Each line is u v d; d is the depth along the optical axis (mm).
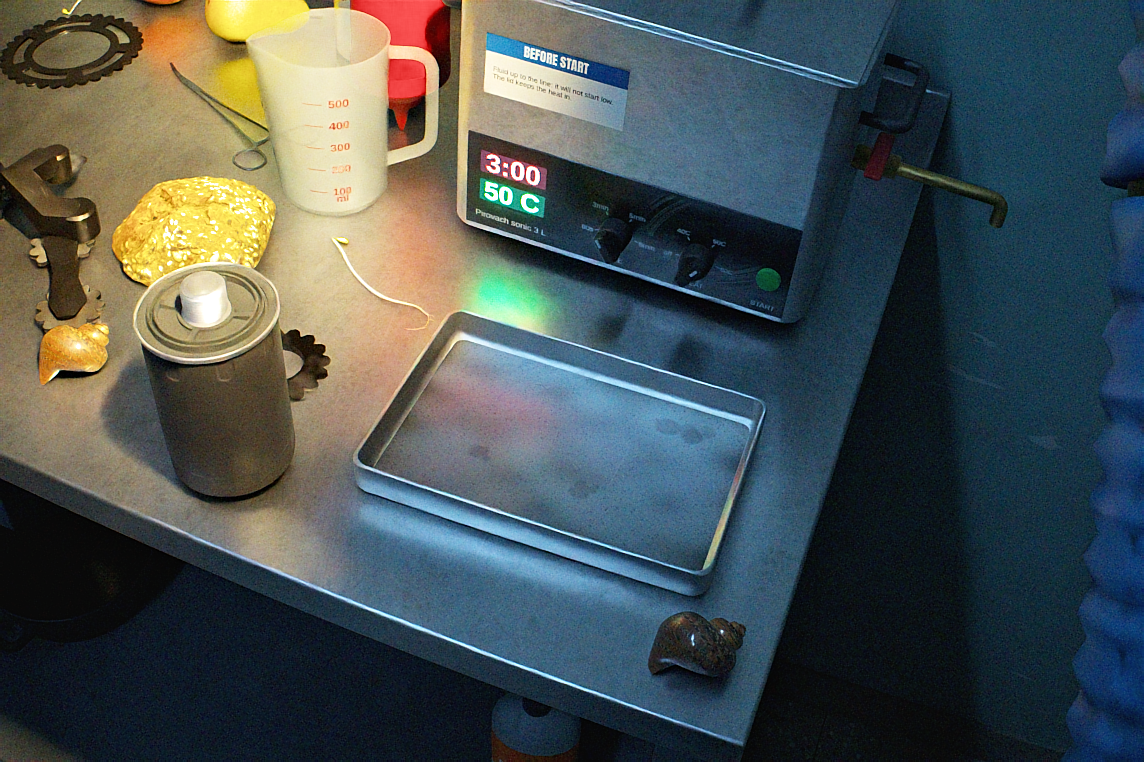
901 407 1243
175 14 1029
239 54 995
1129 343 370
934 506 1323
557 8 721
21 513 771
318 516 660
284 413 645
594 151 783
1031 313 1125
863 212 980
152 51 978
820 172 749
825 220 780
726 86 726
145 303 592
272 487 668
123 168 853
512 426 733
